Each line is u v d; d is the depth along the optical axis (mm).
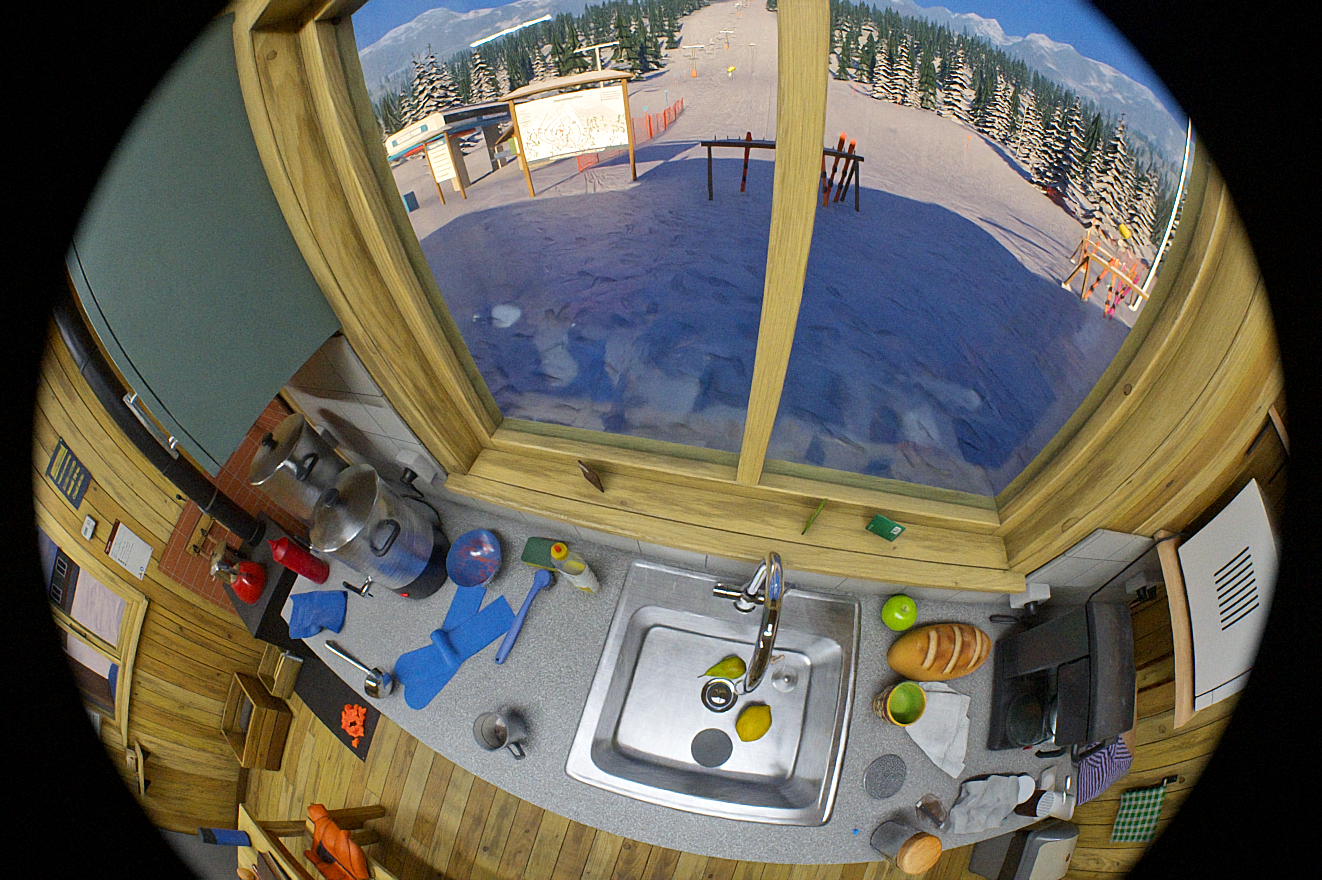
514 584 781
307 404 733
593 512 670
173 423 171
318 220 287
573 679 647
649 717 724
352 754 1052
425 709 589
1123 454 248
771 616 378
